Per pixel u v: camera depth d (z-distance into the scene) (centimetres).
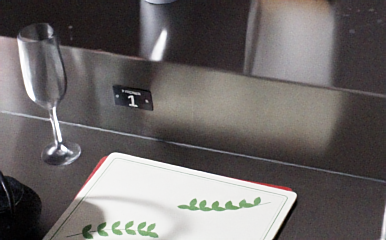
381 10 161.5
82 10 169.0
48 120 171.7
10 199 143.2
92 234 148.3
